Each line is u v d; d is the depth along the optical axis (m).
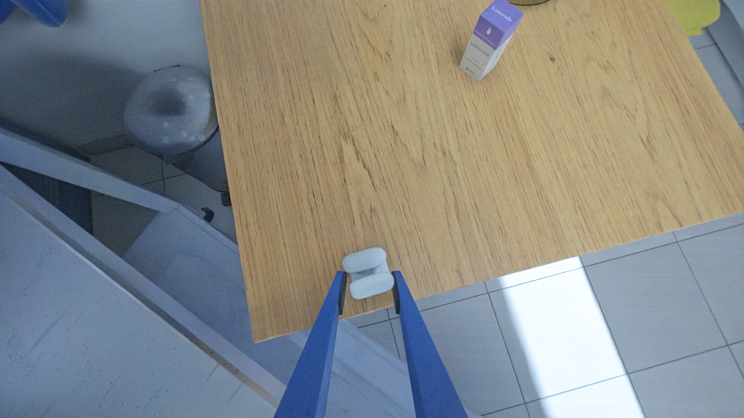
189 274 0.729
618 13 0.378
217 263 0.834
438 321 0.999
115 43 0.758
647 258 1.032
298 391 0.095
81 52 0.758
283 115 0.355
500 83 0.359
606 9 0.379
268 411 0.249
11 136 0.477
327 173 0.338
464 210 0.326
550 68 0.362
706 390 0.940
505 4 0.294
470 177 0.334
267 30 0.381
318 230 0.324
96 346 0.263
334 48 0.374
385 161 0.340
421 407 0.093
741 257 1.027
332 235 0.322
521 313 1.000
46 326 0.267
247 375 0.275
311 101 0.358
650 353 0.966
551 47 0.369
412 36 0.376
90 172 0.606
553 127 0.345
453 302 1.013
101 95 0.902
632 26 0.373
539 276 1.024
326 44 0.375
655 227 0.318
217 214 1.092
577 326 0.988
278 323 0.304
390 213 0.326
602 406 0.935
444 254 0.316
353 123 0.351
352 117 0.353
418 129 0.348
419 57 0.369
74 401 0.254
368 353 0.776
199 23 0.764
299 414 0.087
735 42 1.156
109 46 0.762
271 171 0.340
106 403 0.253
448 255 0.316
